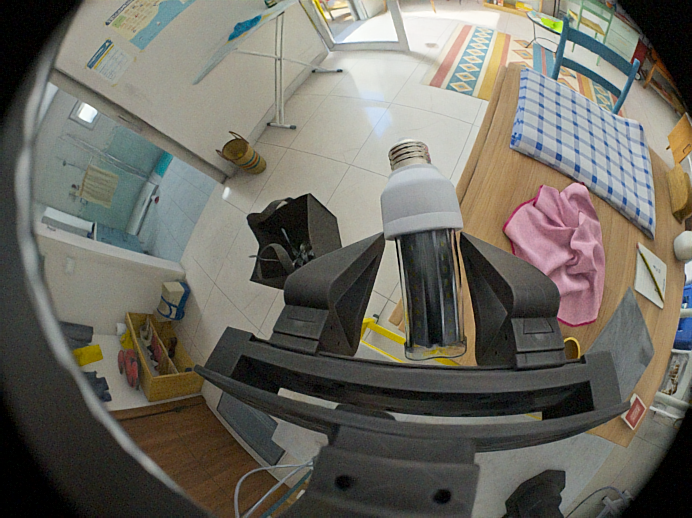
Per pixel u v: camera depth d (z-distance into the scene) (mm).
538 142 308
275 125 1705
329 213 1247
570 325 254
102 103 603
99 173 1621
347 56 1678
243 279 1489
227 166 1683
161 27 563
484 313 93
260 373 83
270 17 856
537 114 315
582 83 786
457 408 65
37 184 937
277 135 1694
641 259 186
